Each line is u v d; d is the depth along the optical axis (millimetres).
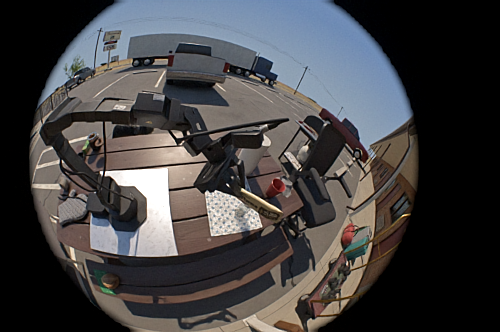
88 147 450
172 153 652
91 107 101
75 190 268
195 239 392
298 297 533
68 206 189
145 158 575
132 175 471
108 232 264
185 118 199
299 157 2033
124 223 316
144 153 594
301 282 699
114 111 126
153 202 428
